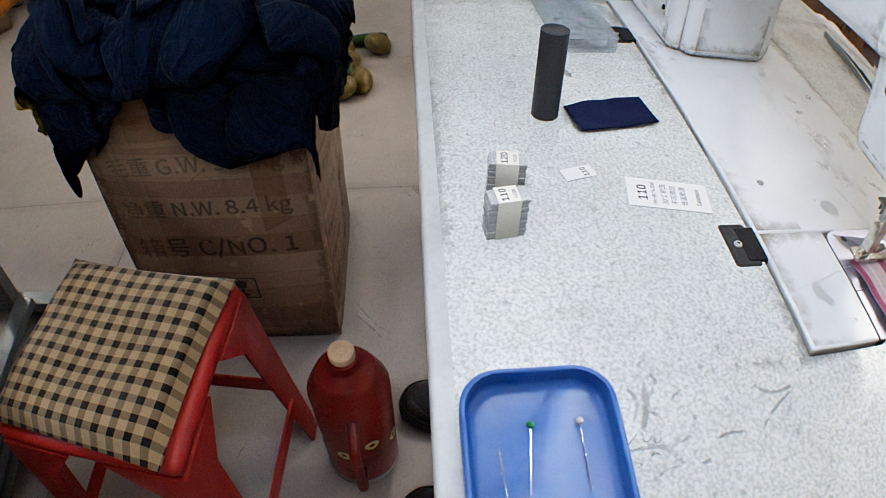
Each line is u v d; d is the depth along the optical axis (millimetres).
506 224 360
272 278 1089
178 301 681
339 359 798
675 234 372
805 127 465
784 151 438
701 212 387
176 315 668
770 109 482
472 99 479
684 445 270
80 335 643
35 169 1645
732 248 363
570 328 321
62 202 1531
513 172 375
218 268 1060
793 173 418
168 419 588
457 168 416
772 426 274
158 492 619
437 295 337
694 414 282
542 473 260
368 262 1381
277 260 1056
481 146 434
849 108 501
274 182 927
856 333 310
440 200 393
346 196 1395
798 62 561
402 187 1566
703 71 523
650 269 351
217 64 707
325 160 1011
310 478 1014
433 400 291
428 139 440
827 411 277
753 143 443
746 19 507
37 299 1225
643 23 592
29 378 593
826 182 412
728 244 366
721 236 371
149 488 614
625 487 249
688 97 487
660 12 552
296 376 1164
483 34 564
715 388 292
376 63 2032
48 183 1593
